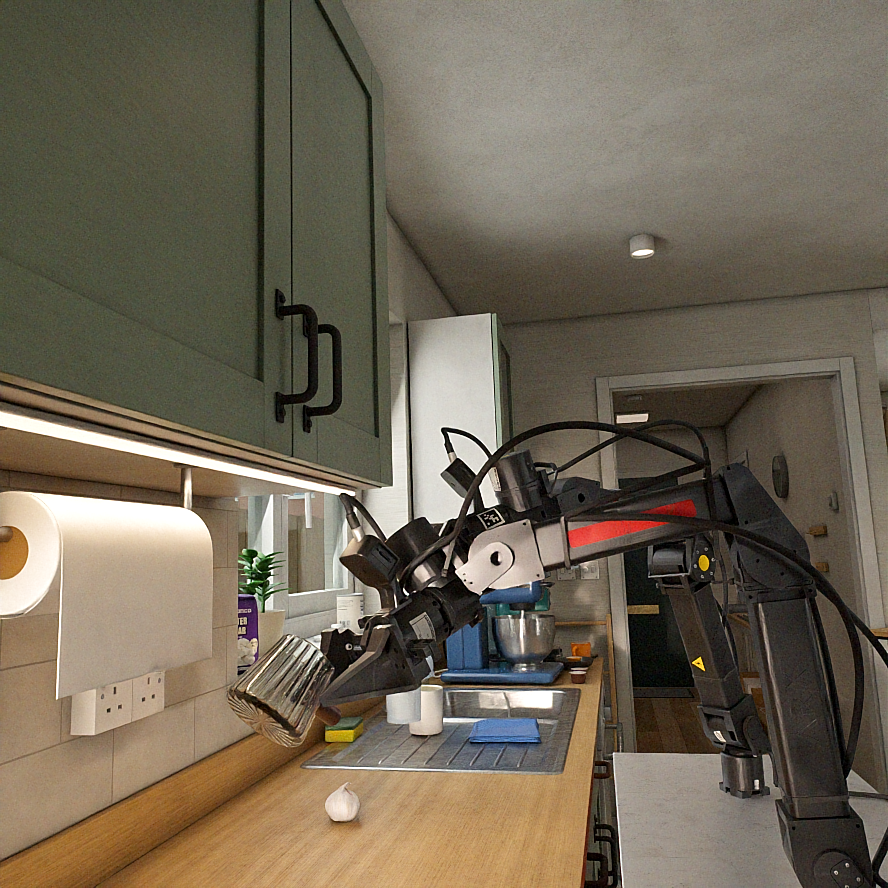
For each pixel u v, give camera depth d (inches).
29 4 19.50
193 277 26.56
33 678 34.17
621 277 127.88
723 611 46.47
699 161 90.43
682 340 143.91
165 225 25.04
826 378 140.43
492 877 35.93
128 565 25.93
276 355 32.27
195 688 47.06
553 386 148.06
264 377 31.02
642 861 36.24
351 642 29.25
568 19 65.56
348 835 42.09
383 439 46.96
